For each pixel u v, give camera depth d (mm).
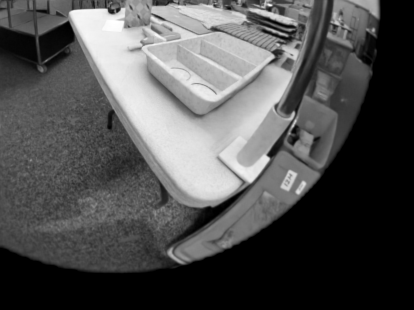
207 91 229
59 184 484
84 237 212
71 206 375
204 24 577
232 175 87
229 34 407
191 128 165
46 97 1106
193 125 169
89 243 179
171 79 229
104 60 332
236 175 85
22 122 827
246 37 364
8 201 298
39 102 1041
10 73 1310
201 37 359
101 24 558
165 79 244
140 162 653
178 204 379
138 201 424
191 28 543
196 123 172
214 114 183
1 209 233
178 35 427
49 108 1002
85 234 230
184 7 885
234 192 75
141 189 491
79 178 538
